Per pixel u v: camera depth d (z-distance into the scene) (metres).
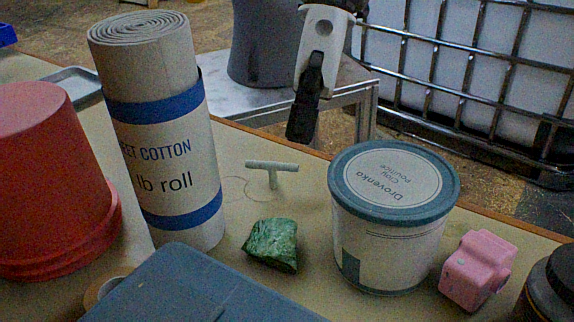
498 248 0.466
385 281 0.477
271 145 0.757
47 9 4.519
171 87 0.424
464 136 2.015
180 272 0.328
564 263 0.384
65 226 0.520
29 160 0.464
